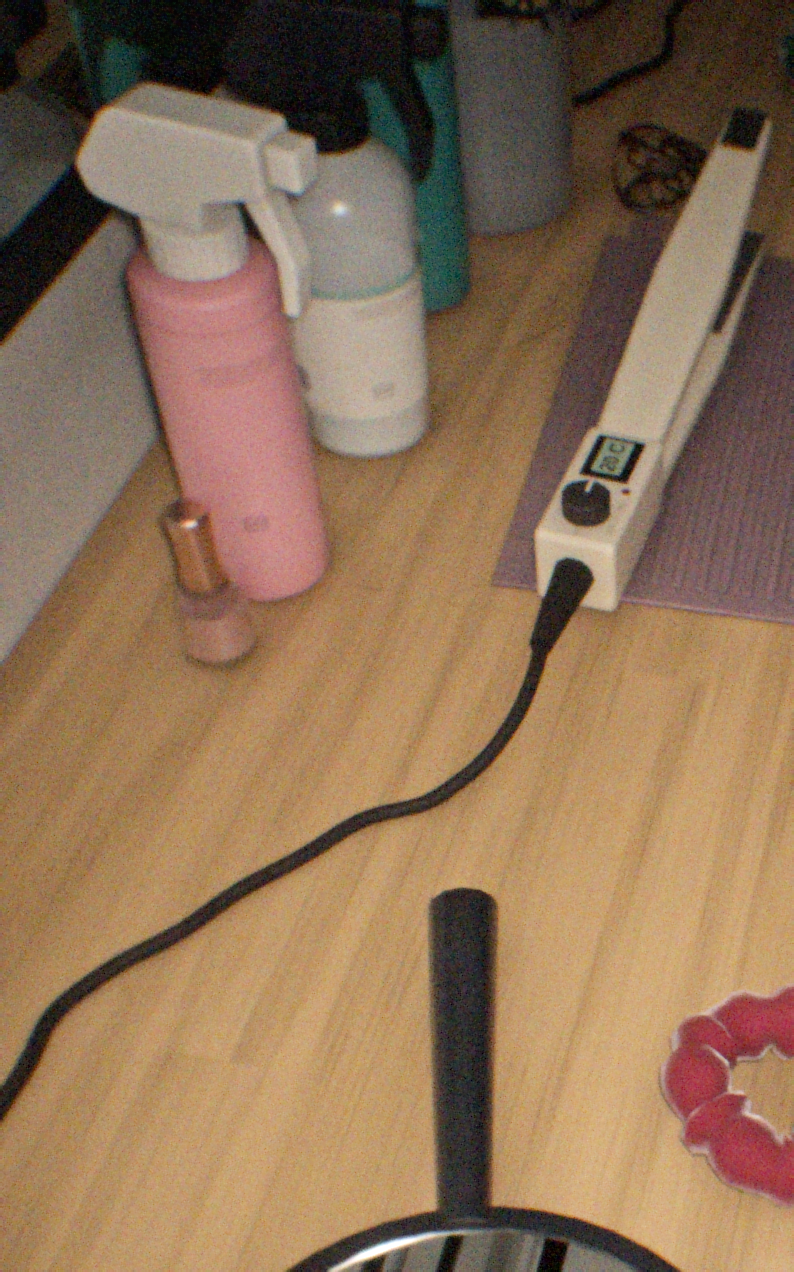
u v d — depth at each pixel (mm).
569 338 835
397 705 661
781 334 848
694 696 679
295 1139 534
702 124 988
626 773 649
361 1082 550
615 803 638
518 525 734
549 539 674
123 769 628
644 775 649
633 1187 534
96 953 573
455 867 611
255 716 651
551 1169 535
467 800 633
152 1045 552
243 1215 516
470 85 822
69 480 691
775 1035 555
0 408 630
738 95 1016
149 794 621
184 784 625
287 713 653
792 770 658
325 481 746
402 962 582
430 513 739
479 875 610
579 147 958
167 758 633
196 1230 511
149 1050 551
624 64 1029
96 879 594
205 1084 544
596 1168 537
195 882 597
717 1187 537
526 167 865
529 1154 538
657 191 934
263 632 681
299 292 583
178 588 693
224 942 581
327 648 679
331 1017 565
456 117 773
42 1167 520
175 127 540
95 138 554
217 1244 509
